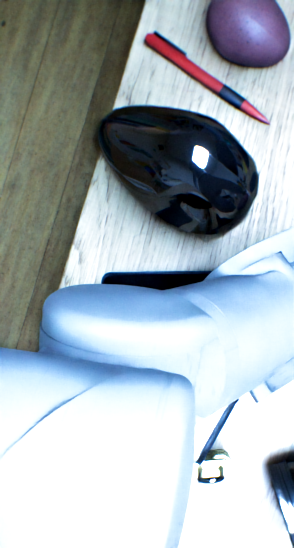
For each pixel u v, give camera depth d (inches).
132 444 5.16
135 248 20.34
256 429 19.94
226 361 9.42
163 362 7.82
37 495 4.98
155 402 5.47
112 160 16.54
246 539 19.92
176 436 5.29
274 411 19.90
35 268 50.42
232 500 19.97
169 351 7.77
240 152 14.96
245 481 19.95
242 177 15.06
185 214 17.29
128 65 20.45
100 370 5.97
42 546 4.80
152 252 20.30
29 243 50.49
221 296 10.35
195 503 20.07
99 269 20.43
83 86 50.30
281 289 12.19
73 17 50.44
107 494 4.98
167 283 19.88
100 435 5.19
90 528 4.88
